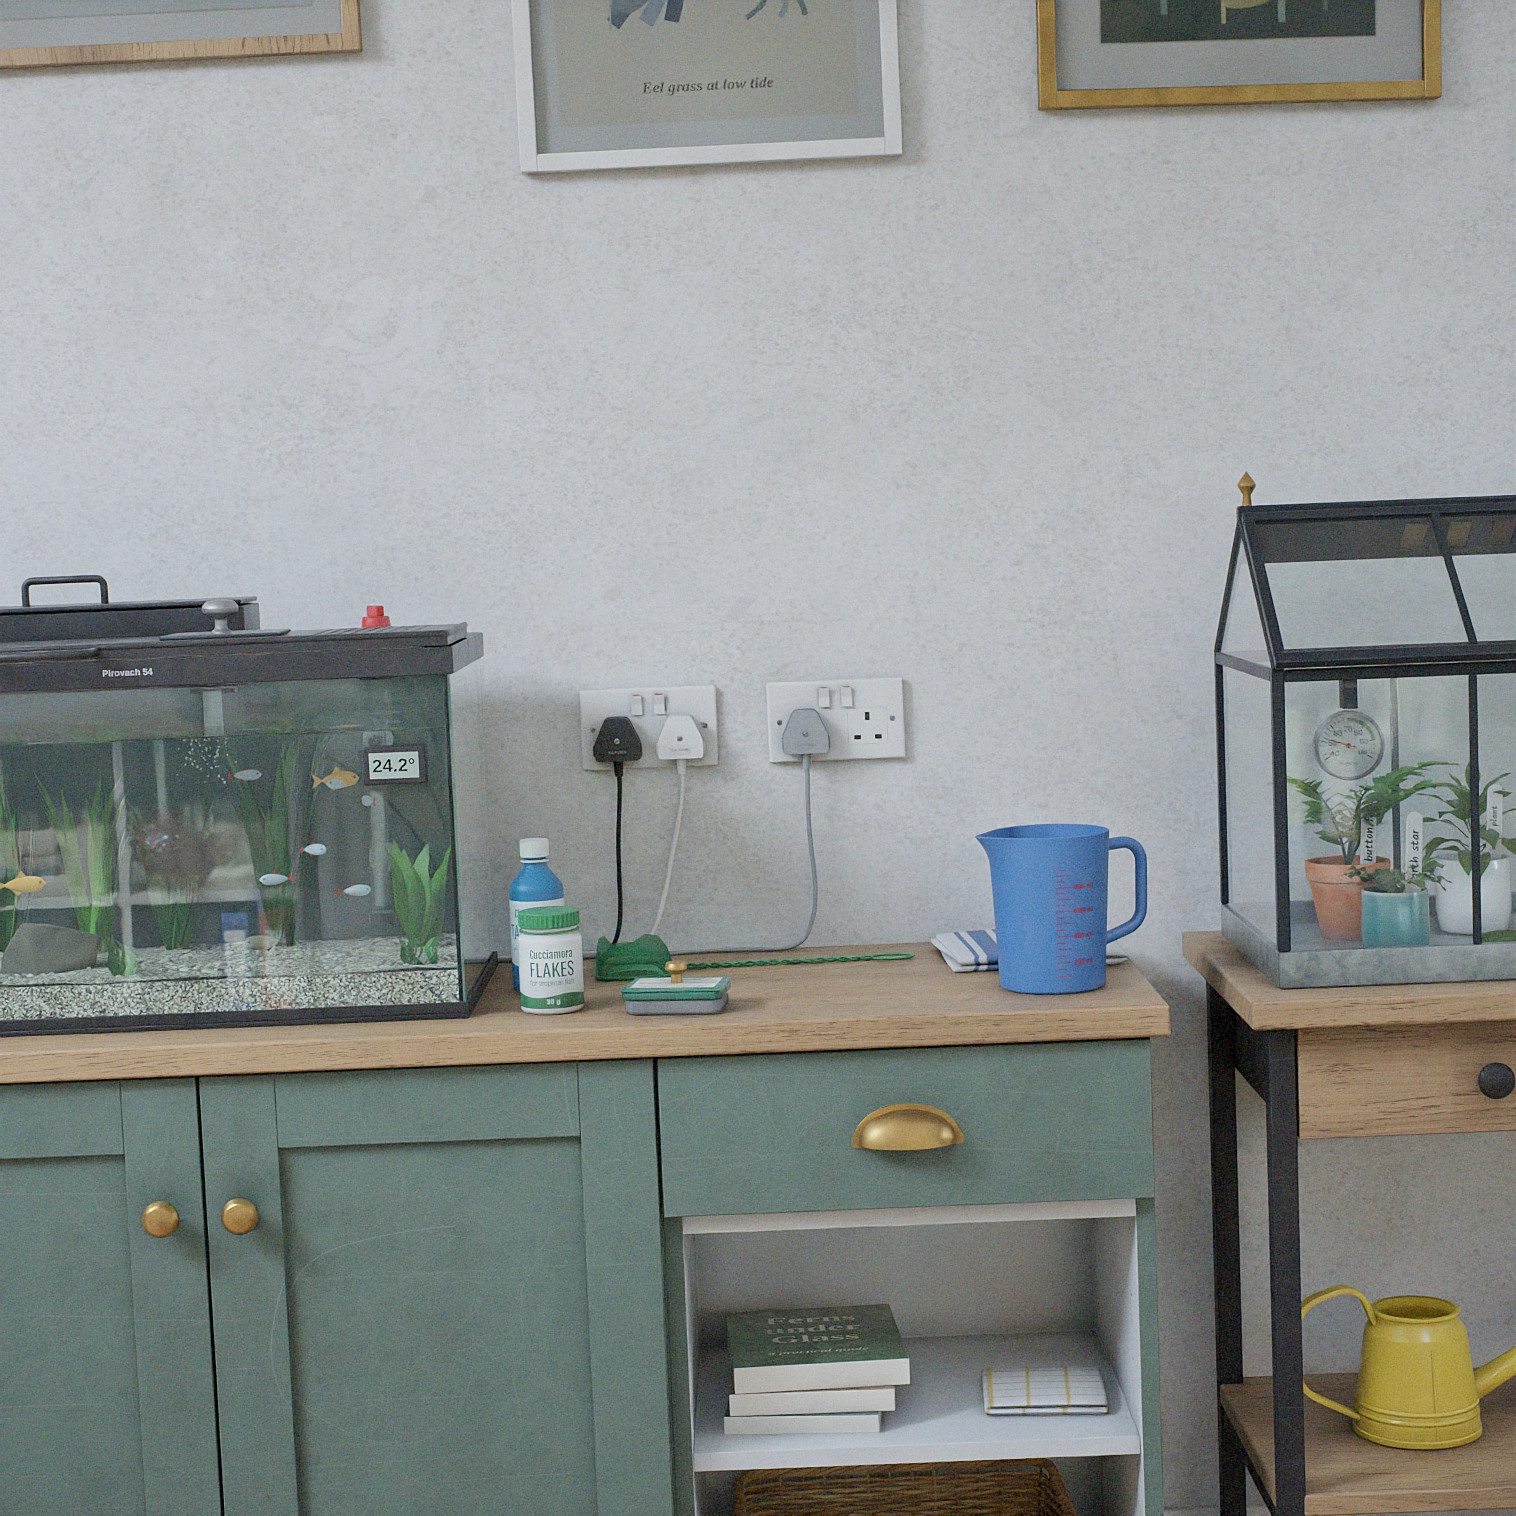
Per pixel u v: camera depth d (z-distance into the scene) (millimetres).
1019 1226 3007
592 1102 2612
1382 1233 3073
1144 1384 2657
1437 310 2985
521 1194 2628
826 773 3028
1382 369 2990
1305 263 2981
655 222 2976
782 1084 2611
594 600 3011
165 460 2997
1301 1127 2634
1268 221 2977
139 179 2971
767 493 3001
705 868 3037
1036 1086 2612
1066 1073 2611
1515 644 2606
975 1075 2611
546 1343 2641
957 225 2977
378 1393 2645
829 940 3044
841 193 2973
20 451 2996
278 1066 2597
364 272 2980
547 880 2783
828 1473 2953
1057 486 3001
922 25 2958
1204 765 3027
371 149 2969
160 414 2993
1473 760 2626
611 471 2999
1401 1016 2594
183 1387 2636
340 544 3005
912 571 3009
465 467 2998
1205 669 3018
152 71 2961
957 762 3027
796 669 3018
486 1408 2646
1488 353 2989
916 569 3008
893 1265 3011
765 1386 2721
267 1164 2617
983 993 2691
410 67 2961
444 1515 2655
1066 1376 2814
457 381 2990
